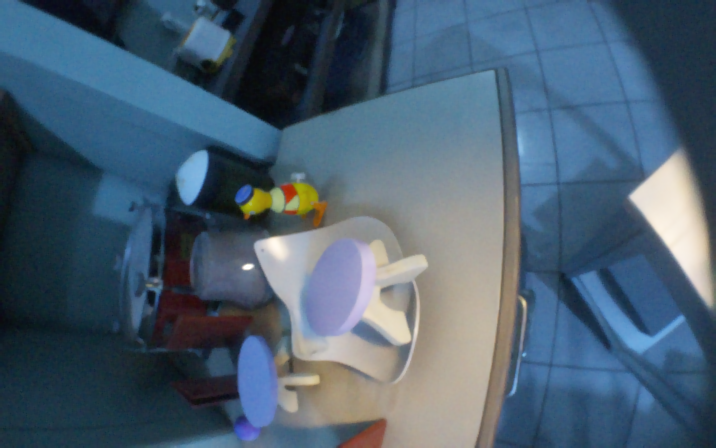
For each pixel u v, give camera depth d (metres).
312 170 0.352
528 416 0.704
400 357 0.203
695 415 0.158
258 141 0.396
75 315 0.477
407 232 0.253
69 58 0.182
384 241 0.244
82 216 0.511
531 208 0.875
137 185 0.631
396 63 1.406
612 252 0.213
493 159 0.219
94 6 0.243
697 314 0.101
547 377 0.710
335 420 0.248
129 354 0.476
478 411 0.177
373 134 0.305
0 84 0.168
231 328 0.342
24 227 0.390
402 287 0.228
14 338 0.303
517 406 0.735
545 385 0.705
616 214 0.160
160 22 0.854
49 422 0.183
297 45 0.972
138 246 0.441
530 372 0.747
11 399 0.172
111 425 0.242
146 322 0.333
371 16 1.488
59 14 0.227
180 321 0.278
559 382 0.682
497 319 0.191
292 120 0.997
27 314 0.378
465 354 0.197
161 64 0.948
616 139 0.724
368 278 0.160
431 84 0.274
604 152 0.746
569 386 0.659
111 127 0.308
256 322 0.353
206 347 0.338
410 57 1.357
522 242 0.598
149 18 0.866
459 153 0.239
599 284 0.586
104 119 0.283
